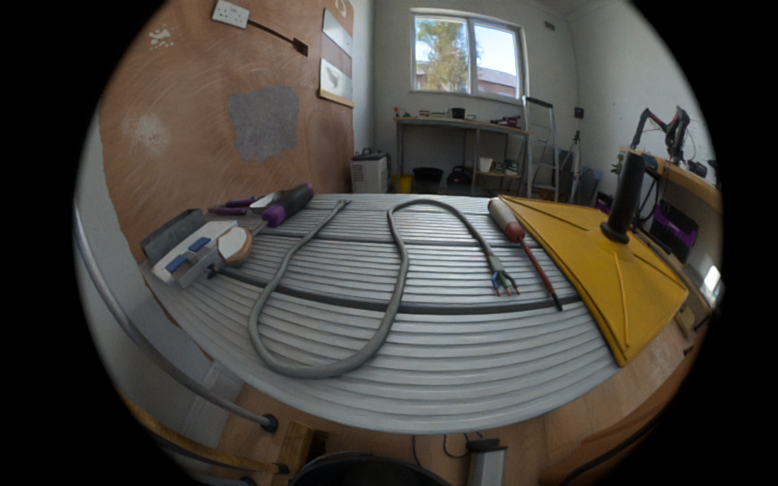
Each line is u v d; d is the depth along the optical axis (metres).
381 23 1.324
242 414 0.170
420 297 0.116
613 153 1.031
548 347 0.070
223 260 0.119
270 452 0.148
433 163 2.170
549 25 0.856
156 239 0.108
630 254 0.109
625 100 0.571
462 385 0.063
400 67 1.636
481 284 0.123
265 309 0.098
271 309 0.100
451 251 0.163
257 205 0.258
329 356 0.077
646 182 0.616
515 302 0.106
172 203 0.201
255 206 0.253
